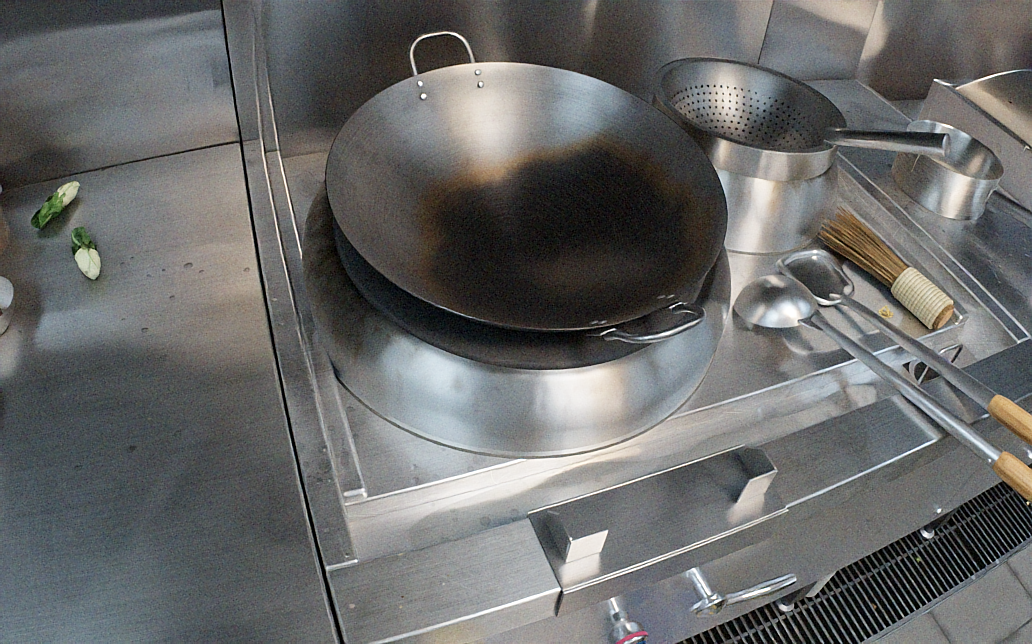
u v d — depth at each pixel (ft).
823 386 3.066
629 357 2.543
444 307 2.516
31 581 1.899
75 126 3.293
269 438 2.389
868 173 3.948
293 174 3.776
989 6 4.922
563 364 2.476
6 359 2.524
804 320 2.996
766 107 3.907
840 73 4.894
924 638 4.519
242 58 3.423
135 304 2.798
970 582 4.855
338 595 2.007
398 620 1.967
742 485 2.359
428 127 3.182
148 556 2.024
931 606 4.706
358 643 1.906
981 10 4.924
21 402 2.385
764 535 2.370
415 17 3.610
